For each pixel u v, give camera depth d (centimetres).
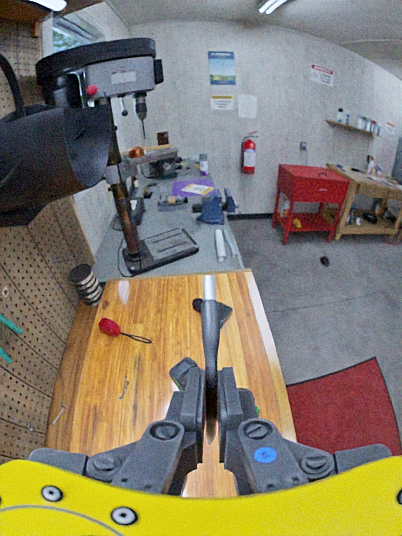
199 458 5.8
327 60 129.1
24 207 26.3
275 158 228.1
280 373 50.8
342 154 215.0
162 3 74.8
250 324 63.8
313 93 165.3
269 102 180.9
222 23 115.0
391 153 197.5
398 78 103.3
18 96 23.4
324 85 155.0
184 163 209.8
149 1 68.4
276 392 46.9
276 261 220.0
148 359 57.2
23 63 27.2
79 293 72.7
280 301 180.4
